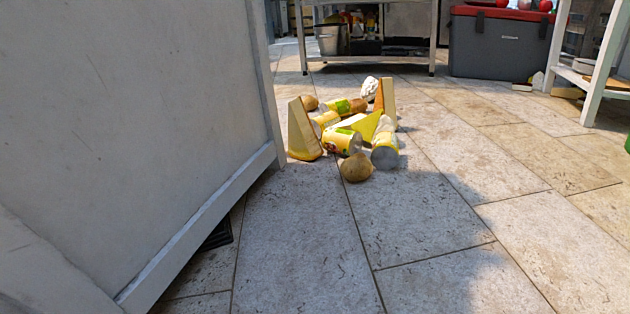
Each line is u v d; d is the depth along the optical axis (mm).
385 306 457
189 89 452
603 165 844
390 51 1771
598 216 633
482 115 1185
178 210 456
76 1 277
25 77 246
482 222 624
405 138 983
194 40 443
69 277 275
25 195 251
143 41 350
